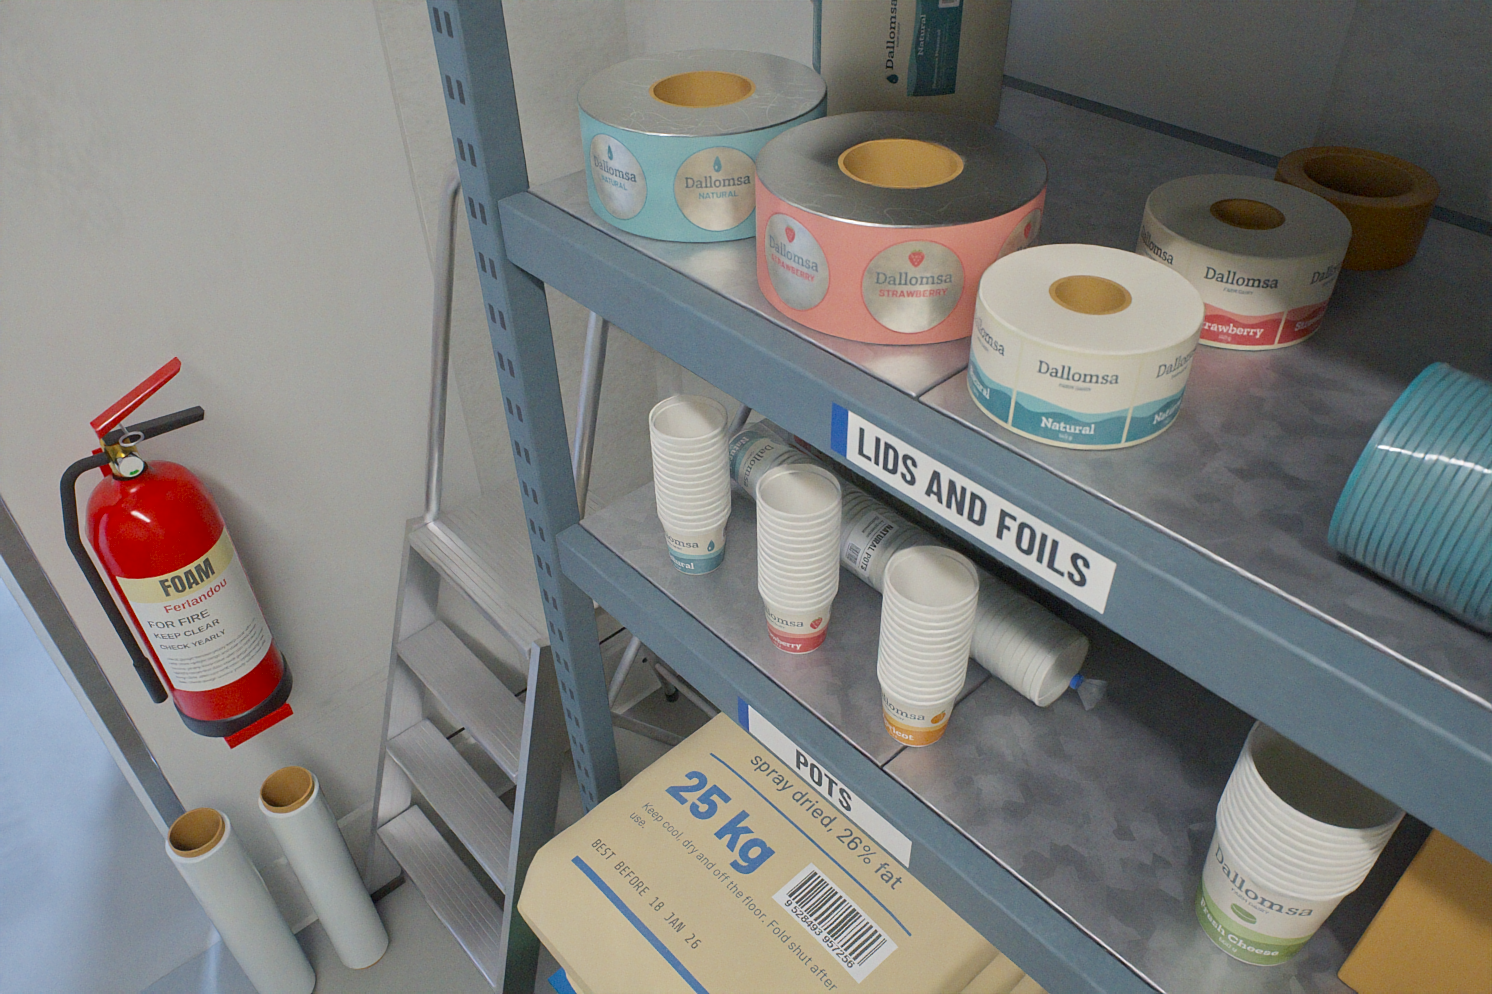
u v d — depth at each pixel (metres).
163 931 1.937
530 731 1.438
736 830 1.117
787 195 0.682
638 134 0.771
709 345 0.744
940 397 0.652
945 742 0.900
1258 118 0.986
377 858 1.915
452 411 1.672
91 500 1.264
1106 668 0.958
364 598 1.724
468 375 1.661
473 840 1.625
